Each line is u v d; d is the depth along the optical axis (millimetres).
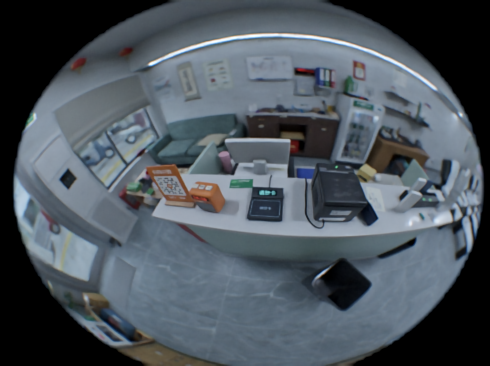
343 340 358
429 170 1708
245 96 1808
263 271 1168
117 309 645
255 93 1745
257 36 857
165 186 464
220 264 1252
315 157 2235
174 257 1315
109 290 841
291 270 1140
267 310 862
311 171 955
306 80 1370
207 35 754
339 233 375
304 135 2070
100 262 1117
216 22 546
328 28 420
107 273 1042
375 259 1000
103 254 1229
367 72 944
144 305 821
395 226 336
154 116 2049
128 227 1519
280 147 617
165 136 2316
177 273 1178
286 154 658
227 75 1520
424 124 963
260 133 2008
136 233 1544
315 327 621
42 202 376
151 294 953
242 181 572
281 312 828
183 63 1302
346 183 361
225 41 987
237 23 581
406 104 1022
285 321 743
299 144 2372
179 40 770
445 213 253
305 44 889
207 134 2311
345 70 1076
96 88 709
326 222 410
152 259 1286
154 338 449
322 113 1612
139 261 1252
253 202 475
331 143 1893
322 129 1744
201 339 580
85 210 888
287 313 811
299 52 1038
